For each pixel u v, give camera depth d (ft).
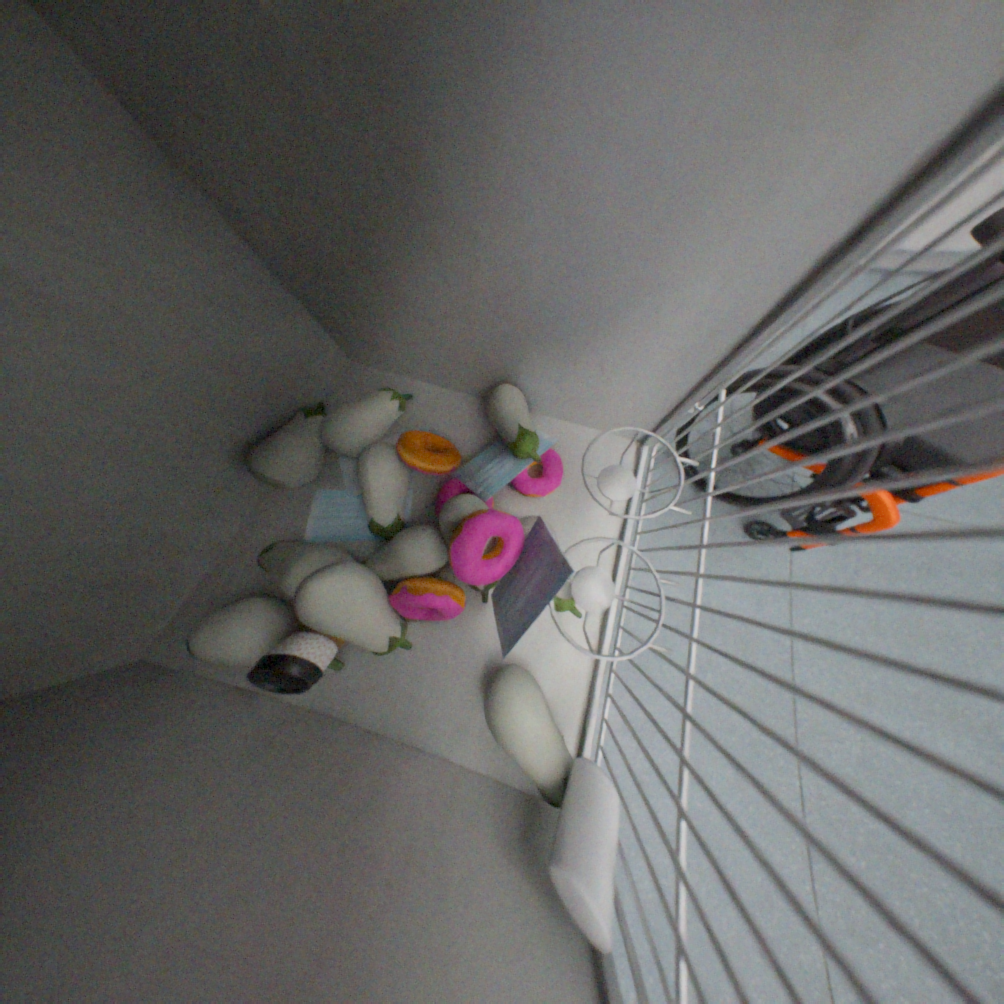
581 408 1.270
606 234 0.632
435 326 1.061
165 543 1.032
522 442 1.046
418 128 0.585
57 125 0.725
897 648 3.270
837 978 2.586
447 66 0.512
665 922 2.611
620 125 0.501
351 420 1.136
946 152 0.470
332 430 1.110
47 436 0.781
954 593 3.459
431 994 0.552
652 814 0.660
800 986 2.564
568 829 0.701
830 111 0.453
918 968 2.629
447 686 1.062
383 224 0.773
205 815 0.692
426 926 0.616
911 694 3.146
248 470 1.097
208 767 0.784
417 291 0.936
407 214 0.729
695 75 0.450
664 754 2.924
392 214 0.742
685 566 3.499
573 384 1.129
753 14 0.412
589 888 0.620
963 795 2.933
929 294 1.971
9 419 0.739
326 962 0.550
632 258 0.658
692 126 0.484
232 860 0.634
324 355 1.366
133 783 0.729
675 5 0.417
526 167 0.577
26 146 0.702
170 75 0.685
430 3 0.474
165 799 0.708
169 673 1.058
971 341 2.389
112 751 0.787
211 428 1.043
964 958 2.661
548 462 1.219
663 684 3.106
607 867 0.659
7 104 0.686
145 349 0.868
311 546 1.006
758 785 0.456
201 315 0.949
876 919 2.681
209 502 1.106
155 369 0.892
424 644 1.104
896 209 0.499
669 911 0.574
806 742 2.990
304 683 0.803
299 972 0.537
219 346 1.004
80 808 0.678
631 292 0.727
